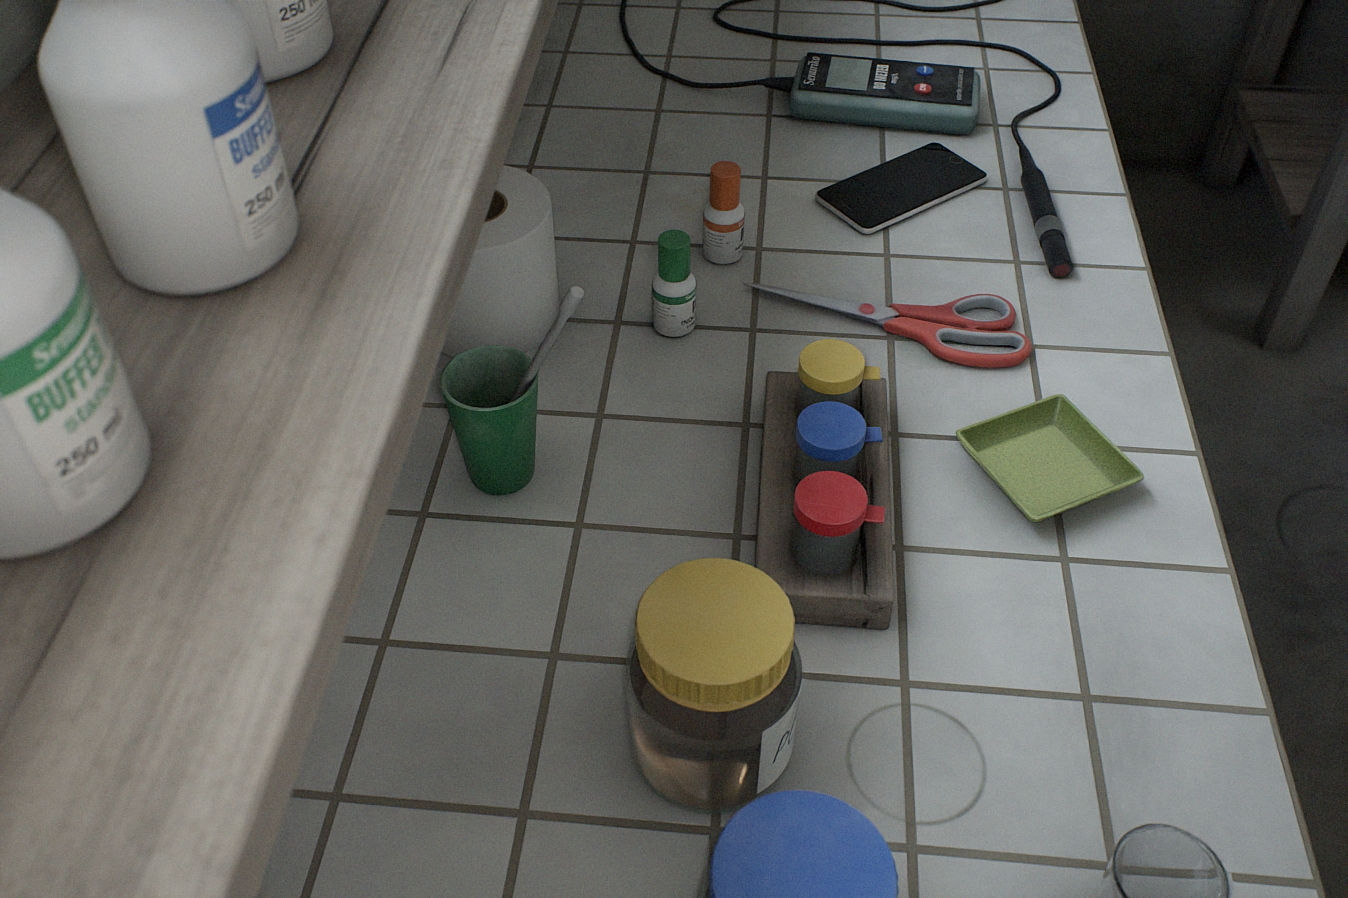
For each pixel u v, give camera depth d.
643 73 1.198
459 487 0.826
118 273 0.416
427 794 0.670
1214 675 0.716
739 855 0.523
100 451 0.324
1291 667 1.733
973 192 1.054
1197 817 0.655
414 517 0.808
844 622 0.738
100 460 0.325
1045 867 0.637
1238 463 2.004
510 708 0.707
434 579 0.772
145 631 0.314
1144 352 0.910
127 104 0.355
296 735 0.303
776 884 0.514
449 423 0.868
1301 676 1.723
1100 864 0.638
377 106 0.488
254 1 0.474
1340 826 1.568
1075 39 1.234
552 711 0.705
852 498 0.716
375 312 0.400
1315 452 2.019
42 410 0.303
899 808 0.661
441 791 0.671
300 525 0.338
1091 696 0.708
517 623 0.748
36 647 0.311
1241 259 2.374
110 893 0.266
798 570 0.735
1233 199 2.510
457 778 0.677
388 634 0.744
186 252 0.391
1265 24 2.295
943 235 1.012
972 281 0.970
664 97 1.167
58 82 0.357
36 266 0.293
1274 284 2.154
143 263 0.396
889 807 0.661
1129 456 0.838
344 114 0.484
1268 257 2.377
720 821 0.657
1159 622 0.743
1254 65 2.351
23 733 0.294
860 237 1.012
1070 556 0.779
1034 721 0.697
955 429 0.858
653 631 0.603
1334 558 1.867
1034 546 0.784
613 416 0.871
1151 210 2.488
